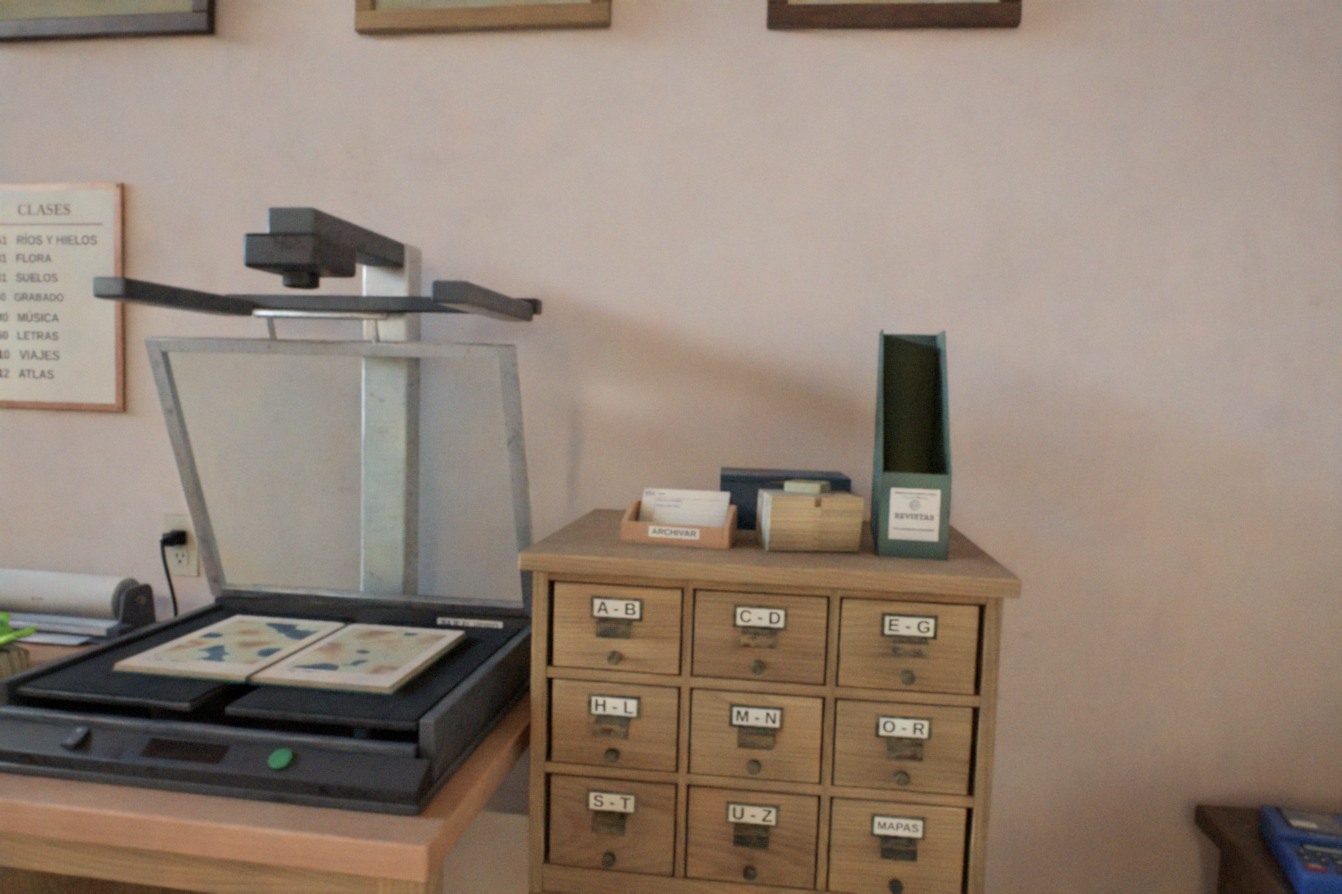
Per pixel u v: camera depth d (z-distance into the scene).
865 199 1.477
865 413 1.500
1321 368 1.404
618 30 1.509
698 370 1.531
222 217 1.623
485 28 1.523
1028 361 1.461
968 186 1.454
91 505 1.697
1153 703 1.472
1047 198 1.440
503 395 1.269
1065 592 1.478
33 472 1.708
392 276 1.460
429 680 1.157
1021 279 1.454
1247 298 1.411
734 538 1.250
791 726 1.112
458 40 1.545
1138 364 1.439
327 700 1.070
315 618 1.441
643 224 1.526
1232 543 1.439
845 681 1.100
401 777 0.967
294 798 0.970
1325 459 1.412
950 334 1.474
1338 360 1.400
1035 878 1.516
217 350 1.300
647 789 1.142
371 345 1.264
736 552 1.168
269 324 1.276
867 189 1.475
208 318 1.640
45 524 1.713
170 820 0.931
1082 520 1.467
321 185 1.594
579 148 1.531
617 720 1.128
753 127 1.492
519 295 1.562
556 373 1.563
